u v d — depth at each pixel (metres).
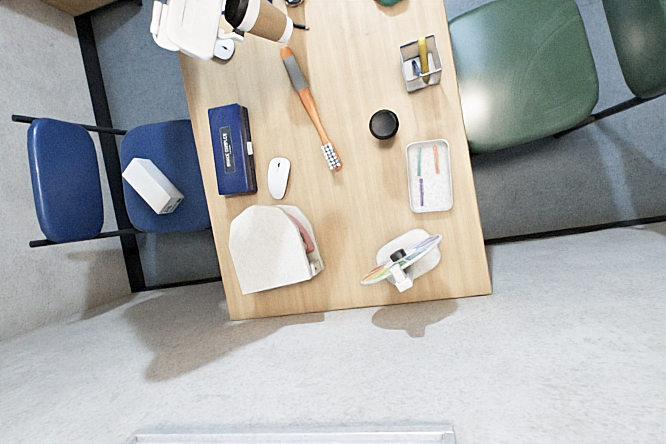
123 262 1.877
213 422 0.513
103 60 1.927
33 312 1.420
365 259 0.901
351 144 0.885
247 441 0.447
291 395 0.549
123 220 1.913
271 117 0.930
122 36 1.884
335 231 0.914
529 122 1.011
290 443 0.428
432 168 0.839
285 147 0.928
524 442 0.370
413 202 0.856
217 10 0.545
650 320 0.579
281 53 0.888
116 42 1.897
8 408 0.693
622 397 0.411
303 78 0.884
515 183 1.482
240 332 0.900
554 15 0.973
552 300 0.738
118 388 0.693
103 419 0.581
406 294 0.883
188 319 1.124
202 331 0.968
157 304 1.456
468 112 1.048
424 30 0.820
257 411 0.521
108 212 1.838
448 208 0.826
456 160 0.828
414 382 0.522
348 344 0.703
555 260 1.034
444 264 0.855
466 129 1.054
